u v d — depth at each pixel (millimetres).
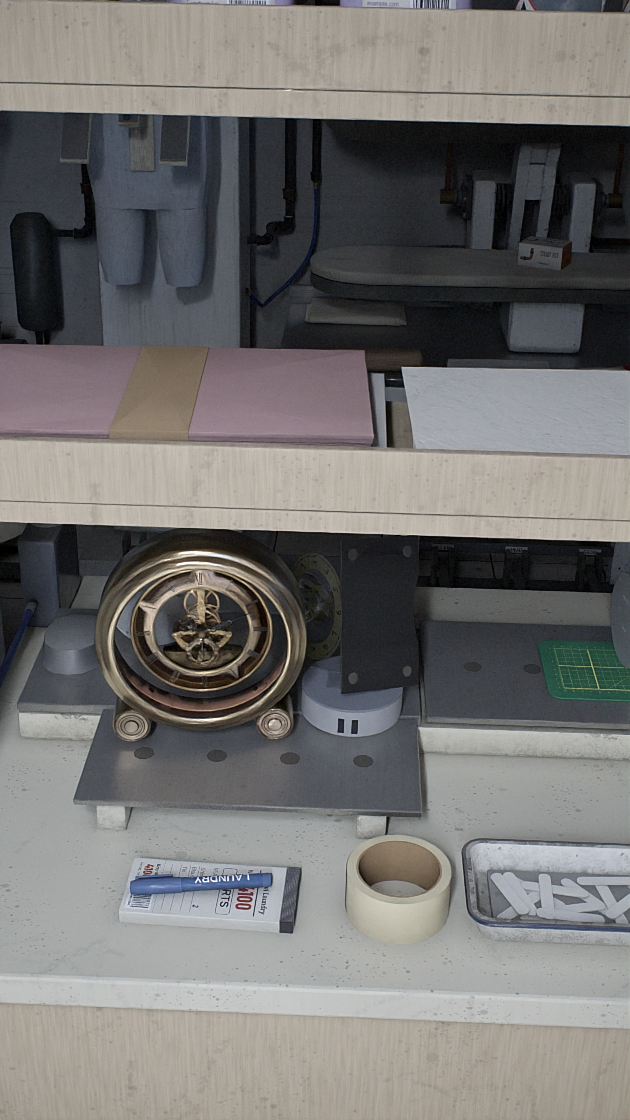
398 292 3070
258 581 1314
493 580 3610
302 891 1279
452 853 1335
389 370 3019
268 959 1196
